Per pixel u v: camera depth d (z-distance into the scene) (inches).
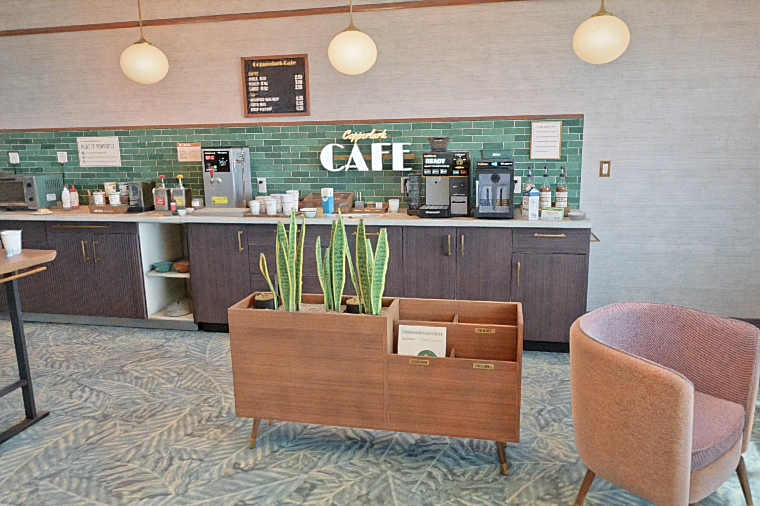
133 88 182.02
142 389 131.37
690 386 67.15
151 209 175.59
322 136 171.39
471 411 93.57
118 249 167.69
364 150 169.47
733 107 146.84
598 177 157.25
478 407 93.17
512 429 92.66
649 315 91.04
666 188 154.08
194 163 182.20
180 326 171.78
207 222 159.67
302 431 111.08
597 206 158.81
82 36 182.25
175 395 127.93
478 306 101.04
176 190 170.09
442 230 145.74
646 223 156.94
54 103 189.24
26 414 116.20
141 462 101.41
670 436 68.26
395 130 166.32
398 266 150.18
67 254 171.91
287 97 171.05
